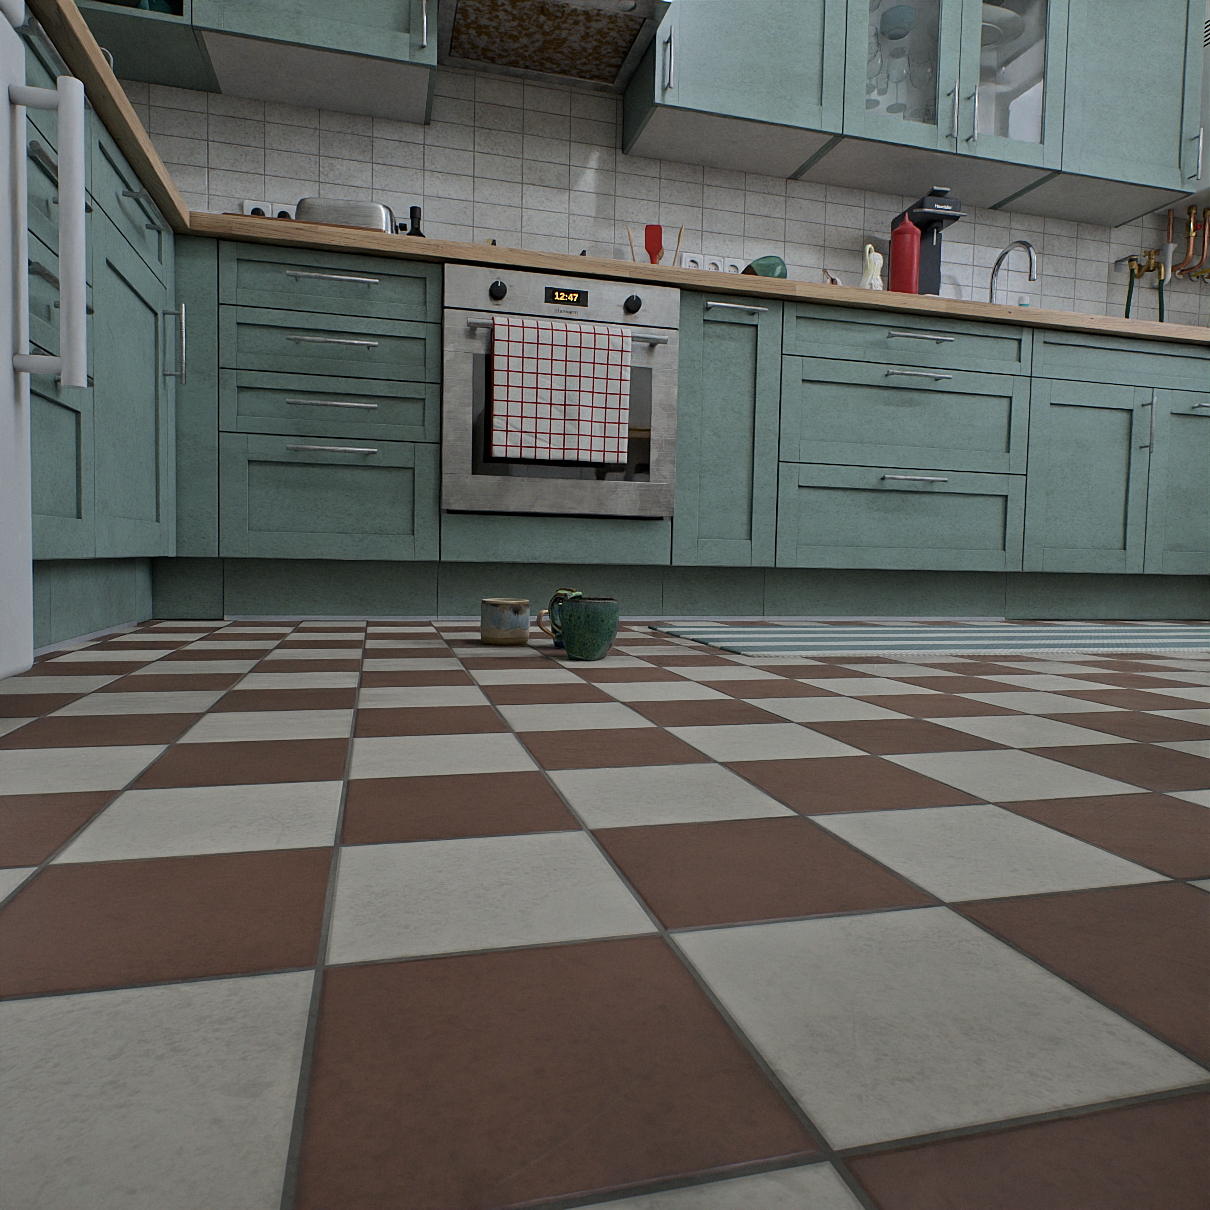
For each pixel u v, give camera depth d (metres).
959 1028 0.317
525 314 2.096
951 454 2.455
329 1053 0.293
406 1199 0.227
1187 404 2.666
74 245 0.833
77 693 0.991
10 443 0.823
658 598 2.315
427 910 0.411
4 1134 0.249
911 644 1.725
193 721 0.846
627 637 1.814
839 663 1.433
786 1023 0.318
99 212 1.390
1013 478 2.514
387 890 0.434
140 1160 0.240
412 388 2.055
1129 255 3.273
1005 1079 0.286
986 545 2.512
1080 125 2.801
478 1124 0.258
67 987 0.333
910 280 2.371
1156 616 2.762
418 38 2.250
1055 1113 0.269
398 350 2.049
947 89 2.666
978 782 0.673
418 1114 0.262
